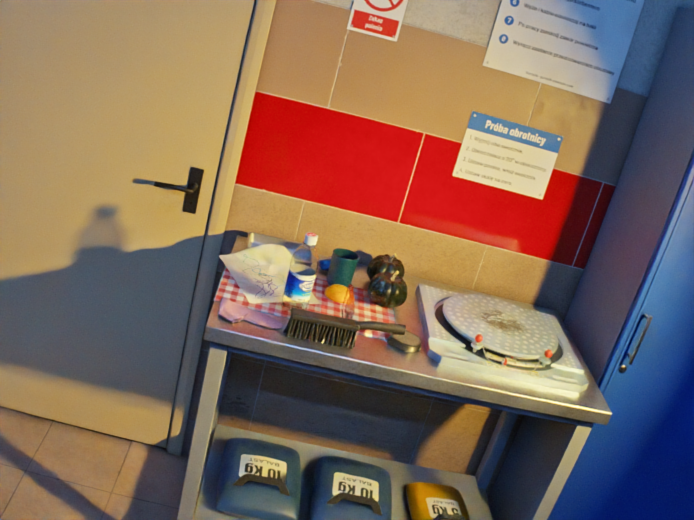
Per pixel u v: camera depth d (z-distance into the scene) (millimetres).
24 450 2549
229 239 2455
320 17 2189
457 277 2506
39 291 2528
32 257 2480
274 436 2683
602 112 2294
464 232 2447
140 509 2457
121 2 2167
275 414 2710
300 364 1954
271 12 2170
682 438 2256
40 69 2240
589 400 2006
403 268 2343
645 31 2198
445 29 2206
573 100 2280
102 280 2512
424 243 2461
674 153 2025
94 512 2383
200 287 2507
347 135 2326
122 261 2486
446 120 2308
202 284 2502
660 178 2081
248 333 1885
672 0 2160
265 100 2284
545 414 2016
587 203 2408
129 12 2179
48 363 2637
